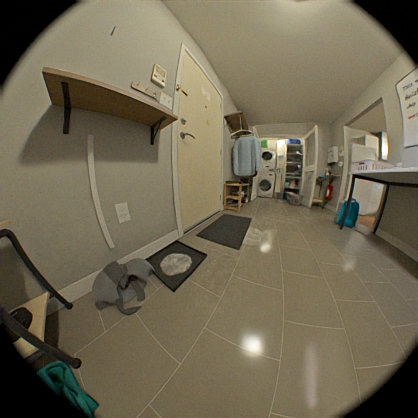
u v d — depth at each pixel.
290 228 1.012
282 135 2.230
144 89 0.347
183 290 0.402
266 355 0.132
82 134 0.197
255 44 0.416
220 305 0.337
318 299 0.261
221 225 1.146
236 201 2.047
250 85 1.120
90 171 0.266
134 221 0.509
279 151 2.786
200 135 0.944
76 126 0.163
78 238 0.239
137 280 0.388
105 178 0.340
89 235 0.286
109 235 0.370
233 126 1.637
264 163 2.939
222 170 1.524
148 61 0.269
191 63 0.534
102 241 0.343
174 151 0.689
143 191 0.544
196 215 1.096
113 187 0.383
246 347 0.170
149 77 0.336
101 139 0.278
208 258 0.641
